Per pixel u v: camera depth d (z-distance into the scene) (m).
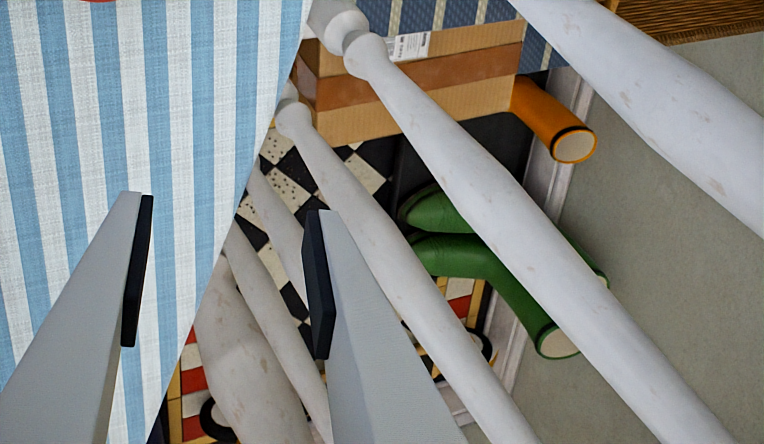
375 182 1.845
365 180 1.830
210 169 0.537
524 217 0.455
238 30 0.492
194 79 0.498
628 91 0.352
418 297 0.573
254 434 0.927
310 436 0.935
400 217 1.897
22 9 0.436
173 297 0.582
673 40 1.092
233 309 1.034
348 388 0.124
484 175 0.477
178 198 0.539
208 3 0.476
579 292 0.421
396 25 1.097
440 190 1.879
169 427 2.004
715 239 1.566
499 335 2.241
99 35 0.460
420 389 0.117
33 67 0.455
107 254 0.136
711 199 1.556
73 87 0.470
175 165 0.525
